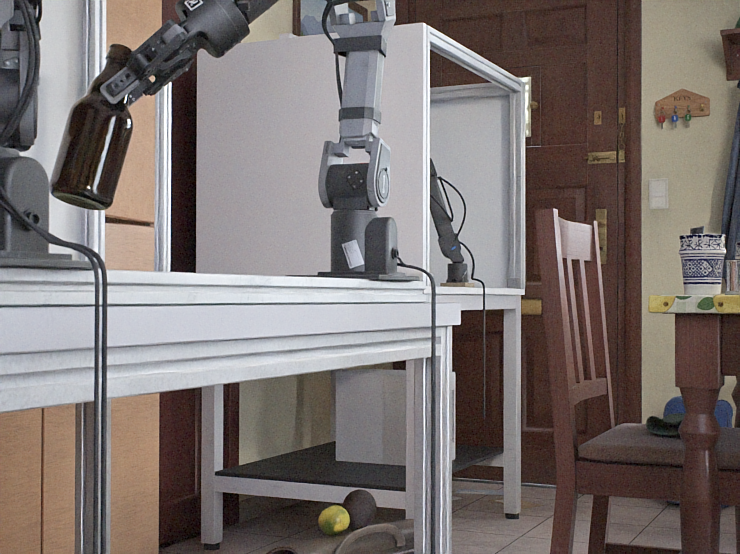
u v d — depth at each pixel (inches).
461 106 153.25
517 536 136.53
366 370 141.34
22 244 32.83
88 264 34.72
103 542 32.03
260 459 149.99
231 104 127.36
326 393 168.03
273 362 46.07
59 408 88.72
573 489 84.67
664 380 163.77
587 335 95.51
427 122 118.05
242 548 129.62
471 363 176.93
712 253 71.67
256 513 148.06
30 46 32.87
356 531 84.83
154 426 100.36
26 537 85.23
